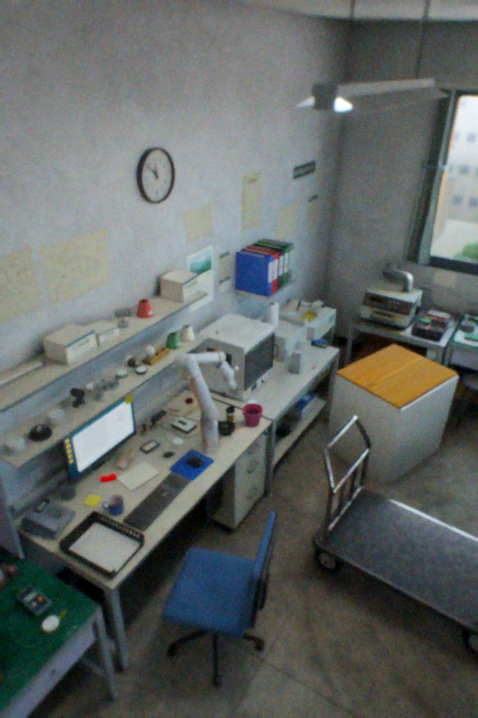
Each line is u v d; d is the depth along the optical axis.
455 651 3.000
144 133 2.833
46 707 2.694
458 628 3.122
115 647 2.774
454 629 3.116
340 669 2.897
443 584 3.046
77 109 2.423
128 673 2.851
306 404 4.556
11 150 2.199
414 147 4.816
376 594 3.307
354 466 3.308
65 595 2.407
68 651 2.261
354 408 4.099
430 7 3.123
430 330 4.771
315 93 1.694
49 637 2.233
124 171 2.786
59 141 2.388
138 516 2.811
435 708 2.734
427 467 4.348
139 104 2.743
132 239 2.987
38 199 2.379
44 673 2.147
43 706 2.698
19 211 2.313
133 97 2.694
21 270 2.407
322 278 5.788
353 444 4.244
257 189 4.029
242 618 2.654
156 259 3.222
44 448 2.517
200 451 3.315
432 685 2.834
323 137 4.785
